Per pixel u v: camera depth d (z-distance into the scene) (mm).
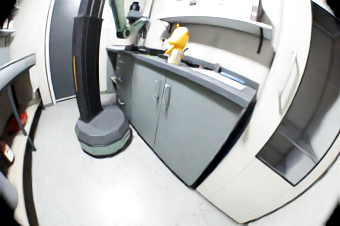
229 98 397
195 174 665
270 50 561
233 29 718
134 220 505
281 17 366
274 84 308
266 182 372
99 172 733
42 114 941
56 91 1189
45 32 589
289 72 226
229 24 650
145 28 983
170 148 791
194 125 585
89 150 773
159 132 843
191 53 1103
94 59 708
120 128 916
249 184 448
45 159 551
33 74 581
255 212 408
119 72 1189
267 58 602
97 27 579
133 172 838
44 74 876
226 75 774
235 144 491
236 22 555
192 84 533
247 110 839
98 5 461
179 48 585
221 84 453
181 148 704
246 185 463
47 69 887
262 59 636
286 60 243
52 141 741
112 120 950
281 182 306
